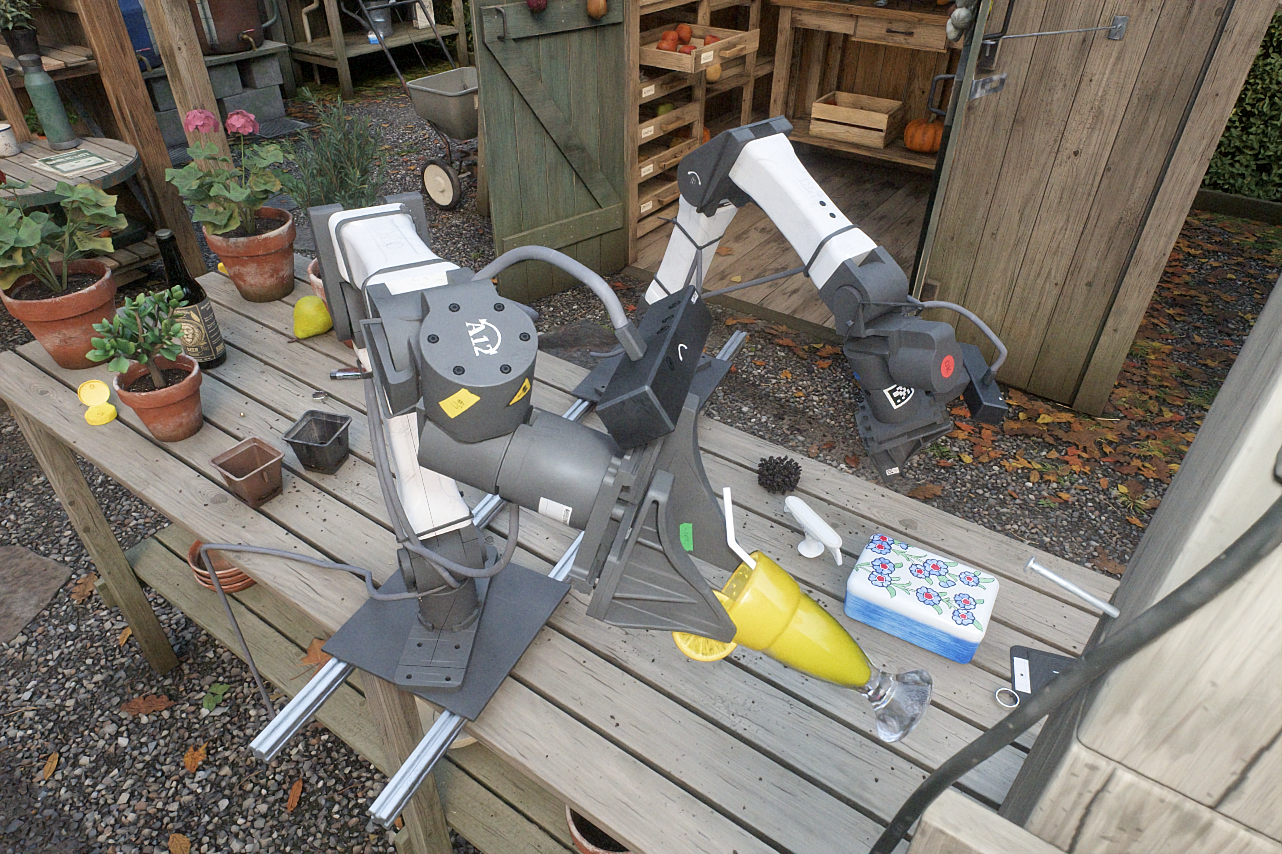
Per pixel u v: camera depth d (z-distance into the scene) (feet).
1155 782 0.812
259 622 5.099
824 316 10.373
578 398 4.278
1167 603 0.668
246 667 6.028
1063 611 3.107
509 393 1.297
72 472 4.881
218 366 4.454
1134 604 0.812
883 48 14.212
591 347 9.707
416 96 12.423
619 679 2.842
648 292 3.828
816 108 13.722
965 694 2.805
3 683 5.884
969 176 8.215
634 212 11.150
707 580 3.220
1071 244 7.974
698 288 3.526
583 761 2.592
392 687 3.310
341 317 2.252
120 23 8.735
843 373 9.303
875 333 2.878
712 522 1.651
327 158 4.106
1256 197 13.136
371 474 3.726
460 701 2.665
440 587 2.725
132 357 3.605
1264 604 0.657
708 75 13.026
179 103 8.378
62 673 5.974
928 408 3.072
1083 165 7.584
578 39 9.156
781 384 9.140
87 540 5.110
